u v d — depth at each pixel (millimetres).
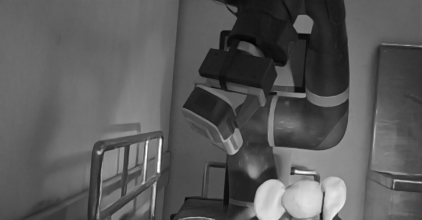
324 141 1775
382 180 2942
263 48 1113
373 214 3053
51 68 1251
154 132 1932
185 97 3376
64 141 1386
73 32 1387
